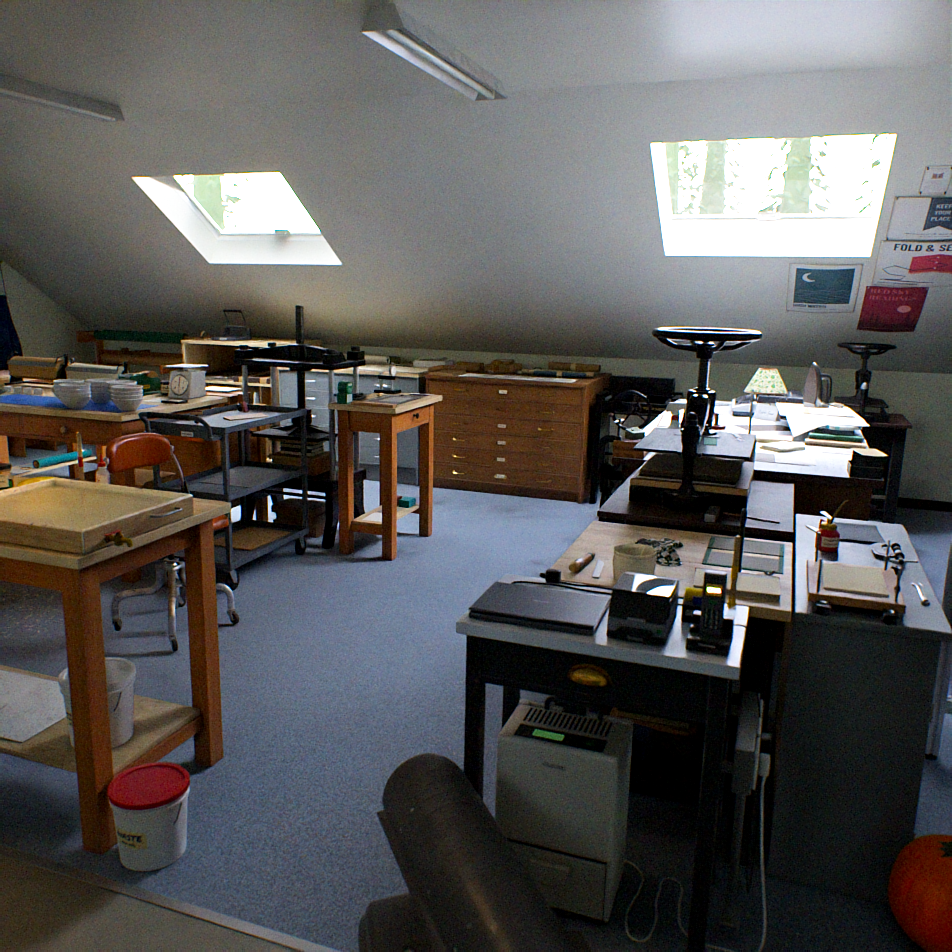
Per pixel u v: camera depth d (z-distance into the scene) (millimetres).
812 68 3959
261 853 2348
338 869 2291
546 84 4375
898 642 2067
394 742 2935
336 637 3802
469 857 1605
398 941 1692
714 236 5493
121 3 3243
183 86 4592
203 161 5660
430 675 3449
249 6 3246
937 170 4411
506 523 5714
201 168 5736
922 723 2083
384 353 7621
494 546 5197
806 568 2457
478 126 4822
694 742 2435
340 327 7437
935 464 6255
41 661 3500
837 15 3205
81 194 6346
